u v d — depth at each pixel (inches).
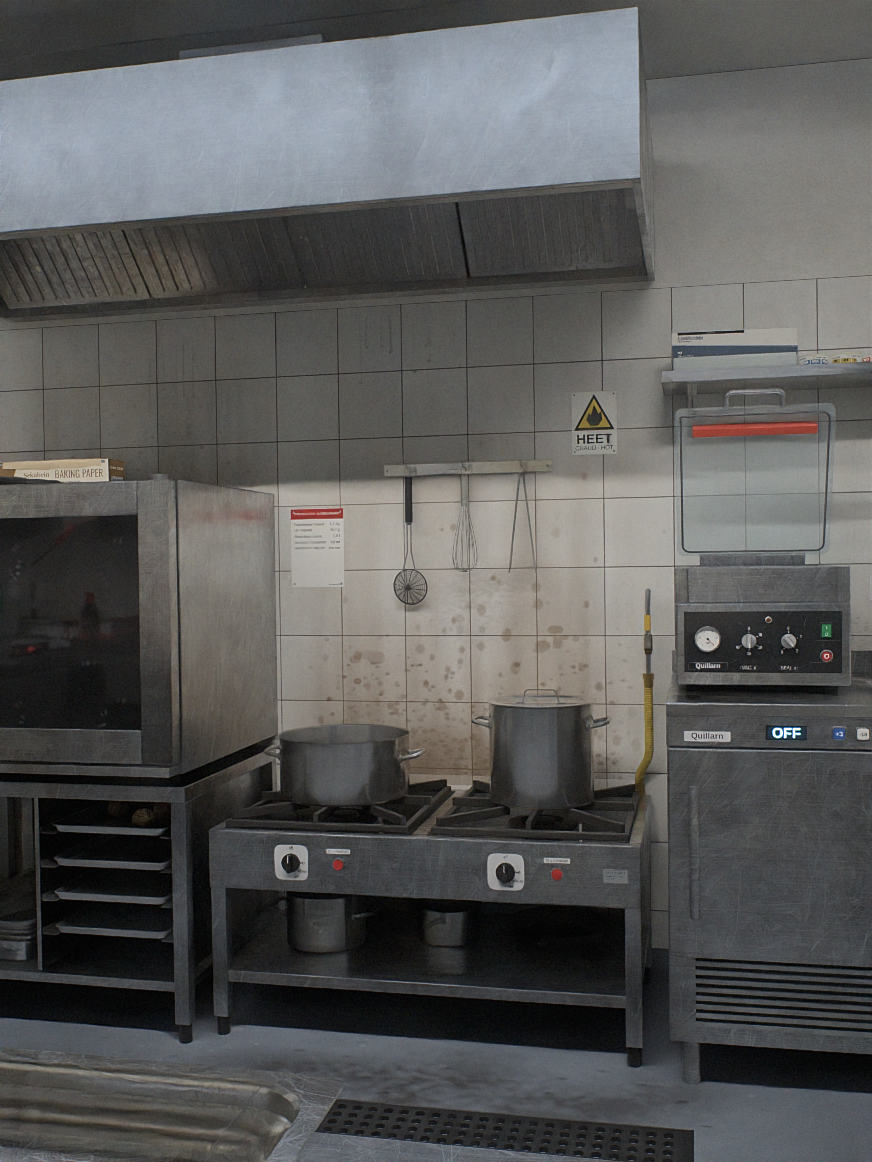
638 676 132.07
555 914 131.56
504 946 124.14
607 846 108.69
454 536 136.34
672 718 101.93
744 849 100.83
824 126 126.53
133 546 113.61
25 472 136.20
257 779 138.65
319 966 118.73
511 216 125.59
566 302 132.97
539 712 116.59
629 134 95.34
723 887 101.27
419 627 137.47
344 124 100.54
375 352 137.95
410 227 127.91
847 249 126.28
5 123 107.56
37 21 114.23
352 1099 103.44
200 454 143.00
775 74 127.52
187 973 115.56
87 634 114.86
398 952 122.70
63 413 146.89
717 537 129.88
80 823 124.10
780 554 123.13
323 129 100.96
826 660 105.74
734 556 124.23
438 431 136.50
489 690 135.81
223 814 128.55
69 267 138.48
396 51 99.42
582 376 132.75
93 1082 25.54
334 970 117.50
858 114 125.75
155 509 112.94
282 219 129.72
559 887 109.73
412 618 137.63
